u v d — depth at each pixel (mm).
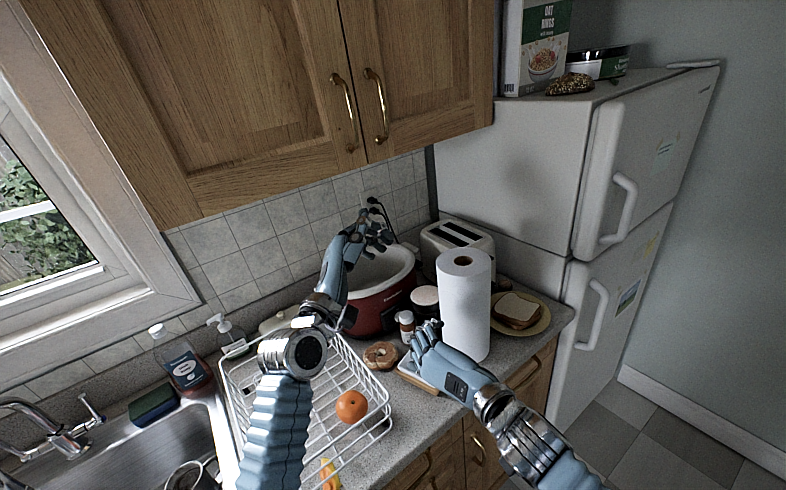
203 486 748
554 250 901
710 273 1167
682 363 1381
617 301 1125
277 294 1016
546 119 765
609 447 1414
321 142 622
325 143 627
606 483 1304
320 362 408
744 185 1002
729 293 1146
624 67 911
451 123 795
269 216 924
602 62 891
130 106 446
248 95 524
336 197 1027
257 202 890
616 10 1078
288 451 357
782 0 809
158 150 481
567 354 1028
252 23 493
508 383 905
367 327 879
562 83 773
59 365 768
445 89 749
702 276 1191
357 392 705
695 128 935
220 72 492
